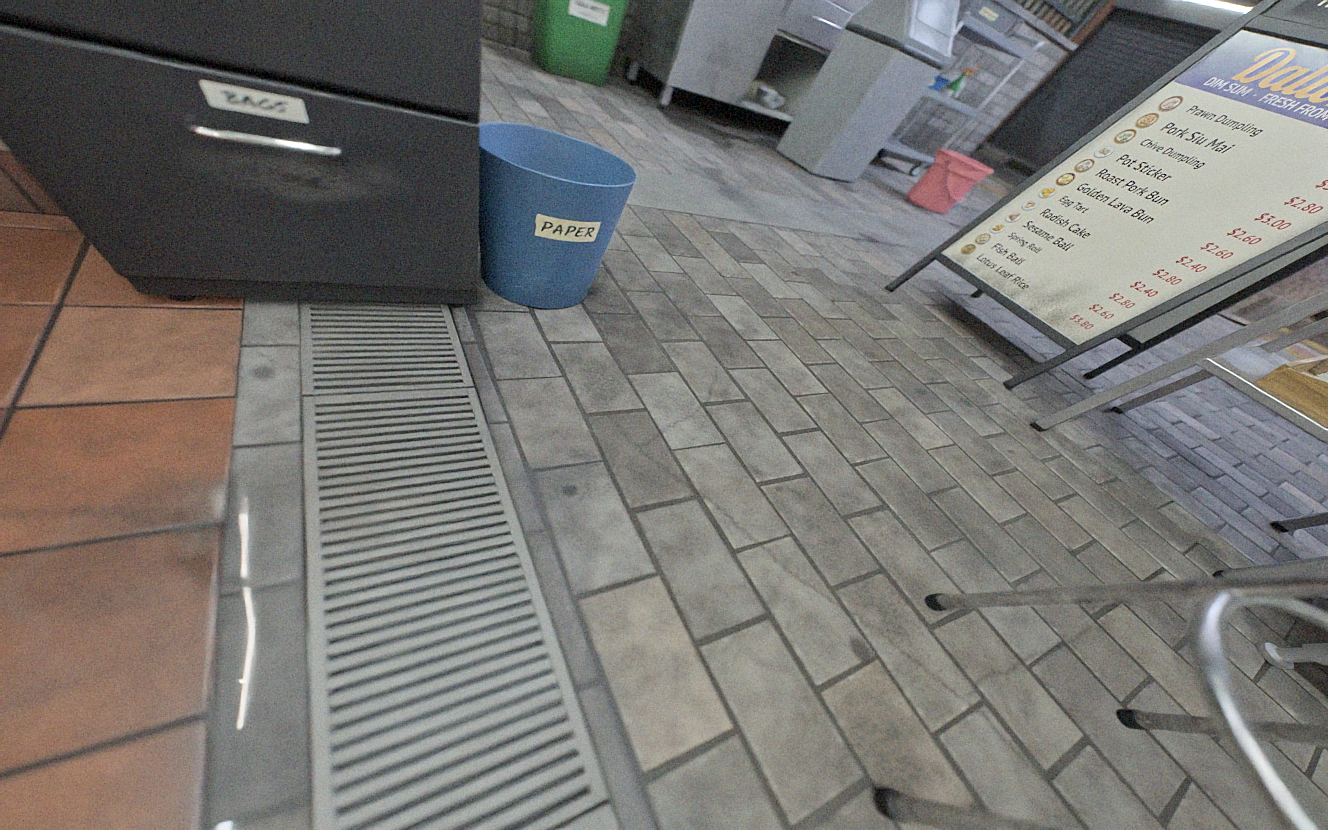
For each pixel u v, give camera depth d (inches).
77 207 17.30
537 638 17.13
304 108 16.68
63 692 12.59
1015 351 54.88
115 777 11.86
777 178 79.58
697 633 19.14
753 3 76.53
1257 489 47.93
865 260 62.31
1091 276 41.65
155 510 16.29
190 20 13.87
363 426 21.25
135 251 19.34
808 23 82.01
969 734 19.72
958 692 20.89
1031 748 20.14
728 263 47.17
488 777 14.01
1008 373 49.49
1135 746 21.75
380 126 17.94
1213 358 32.52
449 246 23.81
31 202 23.52
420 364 24.83
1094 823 18.65
